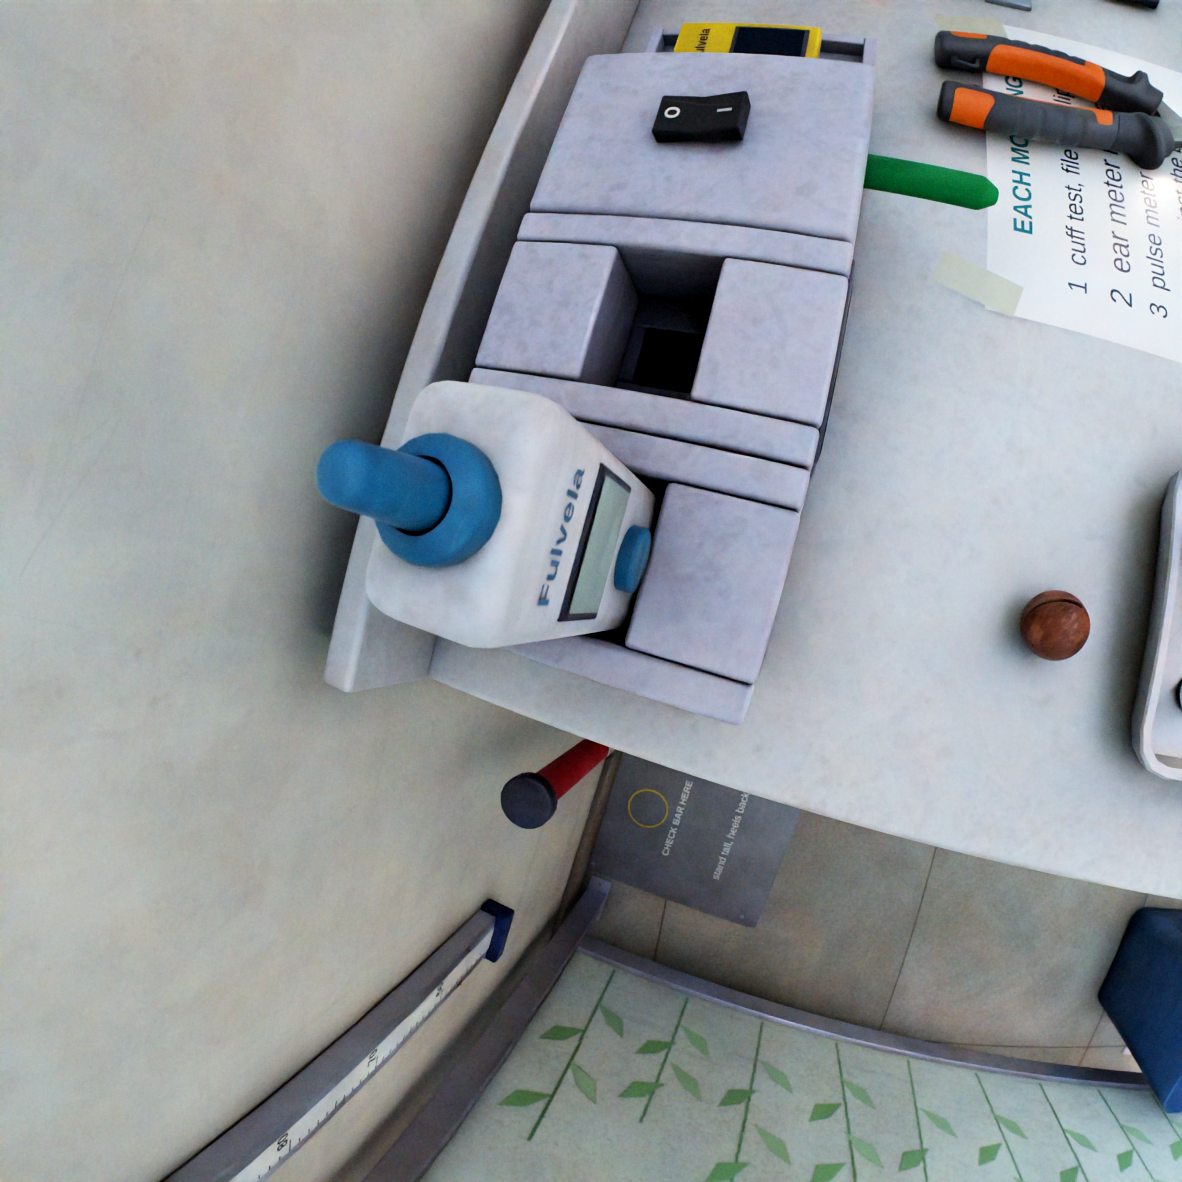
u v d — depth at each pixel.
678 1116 0.513
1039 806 0.186
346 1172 0.361
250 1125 0.222
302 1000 0.274
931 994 0.789
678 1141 0.474
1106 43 0.184
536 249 0.177
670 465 0.158
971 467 0.206
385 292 0.224
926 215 0.216
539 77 0.215
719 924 0.922
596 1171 0.420
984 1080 0.578
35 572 0.121
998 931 0.768
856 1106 0.542
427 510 0.079
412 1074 0.465
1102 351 0.189
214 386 0.163
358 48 0.162
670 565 0.156
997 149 0.206
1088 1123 0.454
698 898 0.934
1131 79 0.163
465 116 0.228
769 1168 0.441
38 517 0.119
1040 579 0.194
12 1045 0.108
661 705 0.238
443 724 0.374
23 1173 0.097
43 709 0.128
